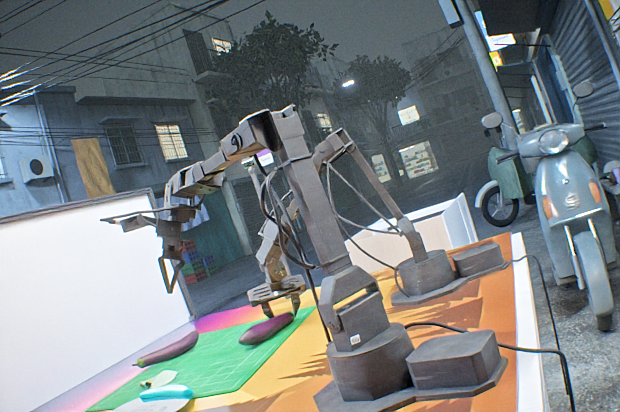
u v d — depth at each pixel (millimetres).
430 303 1100
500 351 699
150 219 1004
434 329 917
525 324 767
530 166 3679
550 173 2566
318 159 1190
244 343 1232
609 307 2085
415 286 1172
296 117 782
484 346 614
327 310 708
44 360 1332
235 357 1202
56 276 1481
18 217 1385
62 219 1573
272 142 737
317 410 734
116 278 1723
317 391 815
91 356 1503
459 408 580
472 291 1065
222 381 1033
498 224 6290
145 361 1337
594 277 2120
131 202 1915
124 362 1563
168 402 947
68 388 1374
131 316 1729
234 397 914
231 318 1770
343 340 711
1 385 1165
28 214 1429
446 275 1169
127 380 1299
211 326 1738
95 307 1591
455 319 927
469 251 1220
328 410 699
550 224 2531
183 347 1401
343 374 700
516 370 616
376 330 739
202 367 1201
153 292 1874
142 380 1241
